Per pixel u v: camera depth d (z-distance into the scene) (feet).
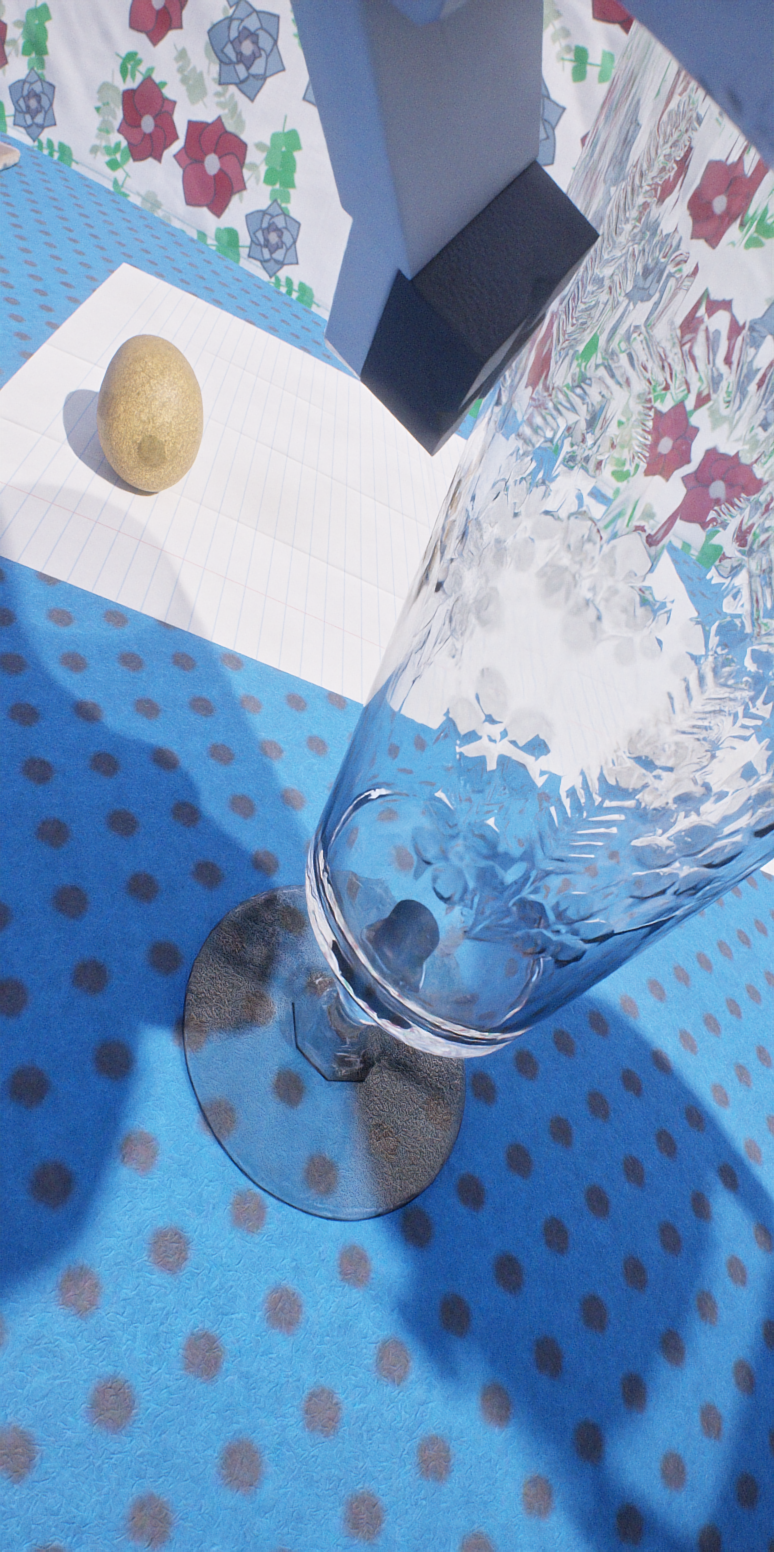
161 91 1.524
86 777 0.612
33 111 1.596
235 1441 0.379
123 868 0.576
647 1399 0.496
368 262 0.179
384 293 0.184
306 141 1.525
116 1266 0.409
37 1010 0.479
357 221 0.171
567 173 1.443
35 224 1.321
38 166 1.563
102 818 0.595
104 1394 0.366
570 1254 0.546
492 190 0.179
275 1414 0.397
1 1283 0.376
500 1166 0.567
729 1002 0.830
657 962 0.813
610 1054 0.694
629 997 0.756
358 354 0.211
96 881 0.558
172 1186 0.452
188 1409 0.380
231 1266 0.438
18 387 0.930
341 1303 0.453
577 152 1.417
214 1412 0.384
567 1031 0.687
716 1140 0.688
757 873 1.047
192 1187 0.457
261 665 0.809
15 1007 0.473
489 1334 0.481
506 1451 0.436
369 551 1.089
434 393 0.200
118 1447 0.353
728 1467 0.484
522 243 0.184
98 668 0.693
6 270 1.138
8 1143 0.422
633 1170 0.622
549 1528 0.414
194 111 1.536
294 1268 0.454
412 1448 0.415
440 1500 0.402
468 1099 0.592
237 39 1.435
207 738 0.704
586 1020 0.707
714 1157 0.673
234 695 0.759
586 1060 0.676
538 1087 0.632
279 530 1.005
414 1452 0.414
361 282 0.187
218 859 0.623
